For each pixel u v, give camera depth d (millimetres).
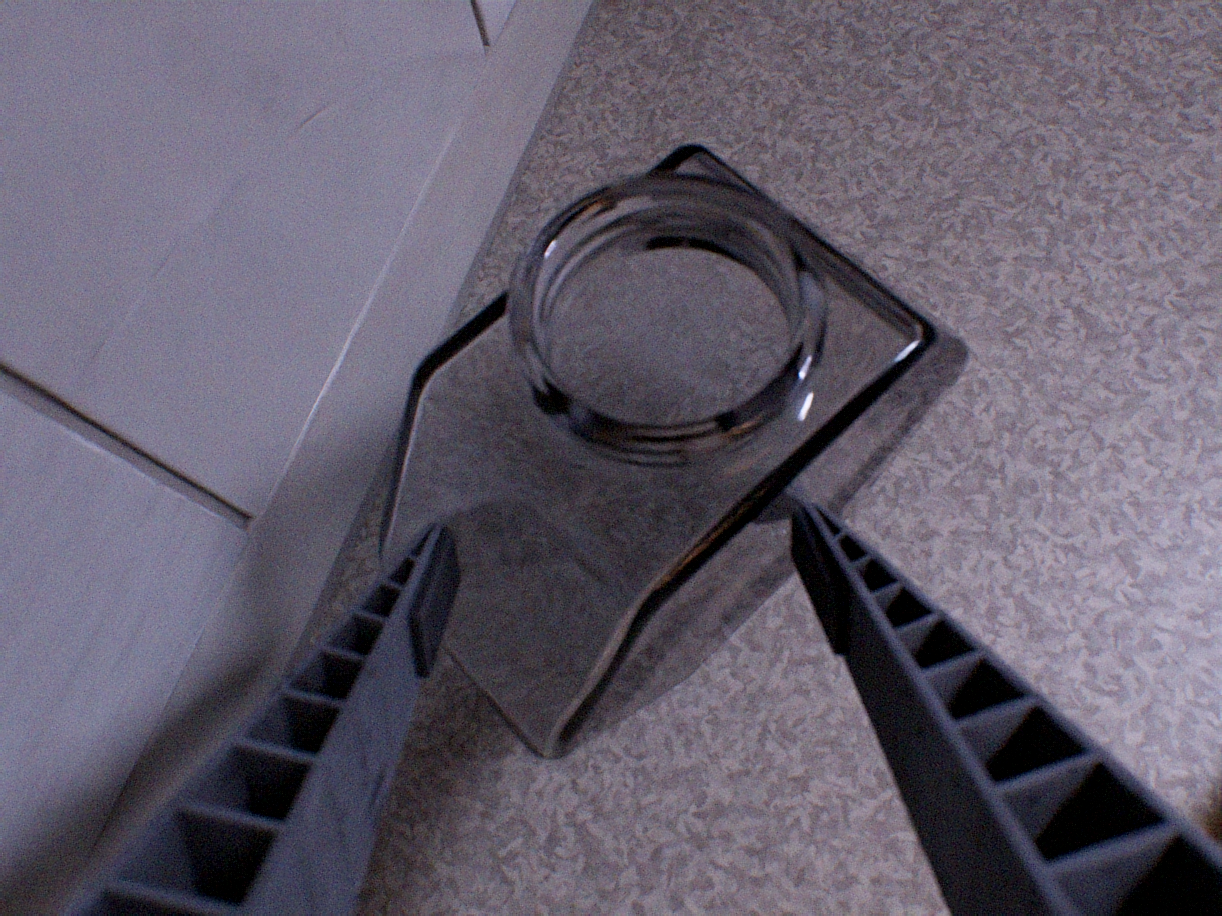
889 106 278
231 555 210
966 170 267
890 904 199
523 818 213
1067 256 254
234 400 195
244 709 217
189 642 204
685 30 297
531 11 276
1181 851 76
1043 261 254
